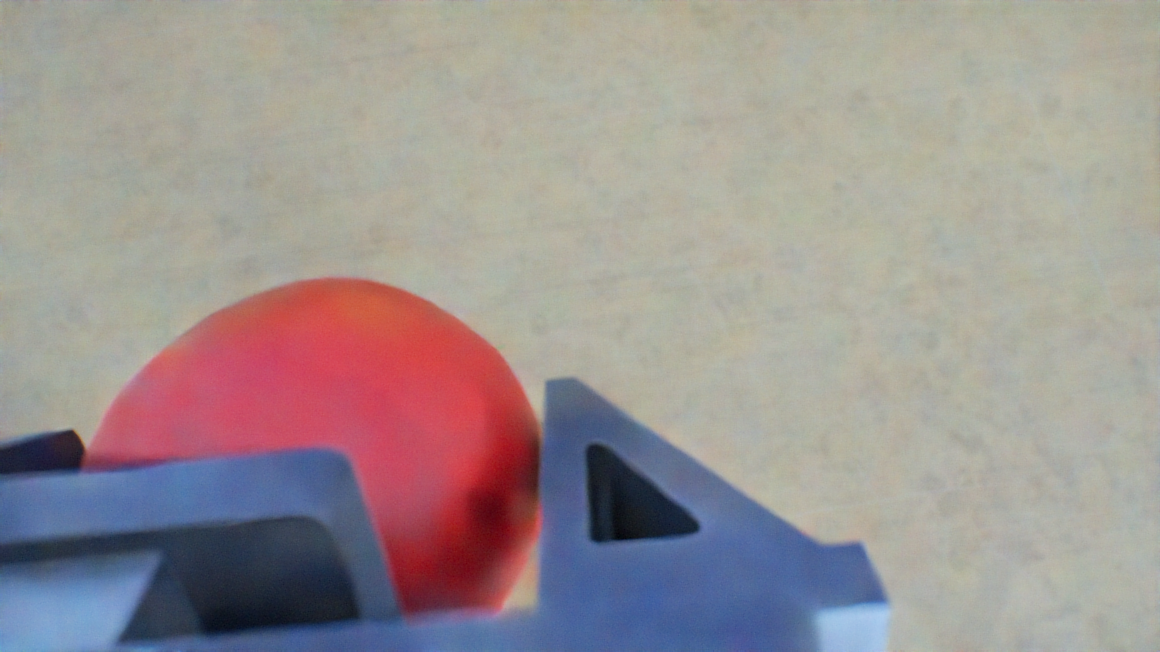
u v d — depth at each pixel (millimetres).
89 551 56
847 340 159
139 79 169
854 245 162
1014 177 162
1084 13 166
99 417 161
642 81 167
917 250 161
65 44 171
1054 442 156
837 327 160
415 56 169
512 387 118
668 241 162
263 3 171
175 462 61
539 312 161
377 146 166
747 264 162
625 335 160
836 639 76
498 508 105
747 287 161
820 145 164
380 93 168
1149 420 156
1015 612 152
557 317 161
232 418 94
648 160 165
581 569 81
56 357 162
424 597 97
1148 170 162
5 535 56
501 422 110
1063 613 152
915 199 162
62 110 169
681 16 168
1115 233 161
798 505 155
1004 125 164
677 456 96
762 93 166
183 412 95
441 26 169
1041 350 158
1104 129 163
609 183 164
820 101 165
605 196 164
